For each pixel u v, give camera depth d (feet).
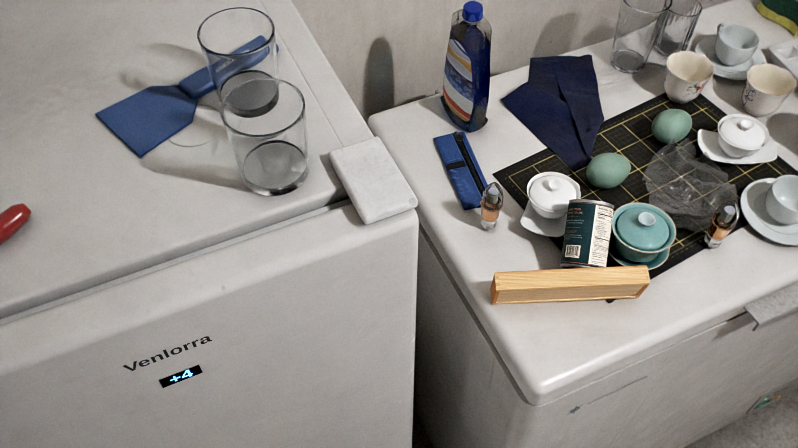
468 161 4.136
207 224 2.371
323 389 3.025
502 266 3.735
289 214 2.444
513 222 3.908
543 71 4.638
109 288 2.244
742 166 4.136
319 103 2.717
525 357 3.422
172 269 2.281
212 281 2.252
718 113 4.398
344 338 2.784
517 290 3.433
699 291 3.639
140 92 2.736
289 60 2.866
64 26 3.000
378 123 4.372
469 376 4.228
